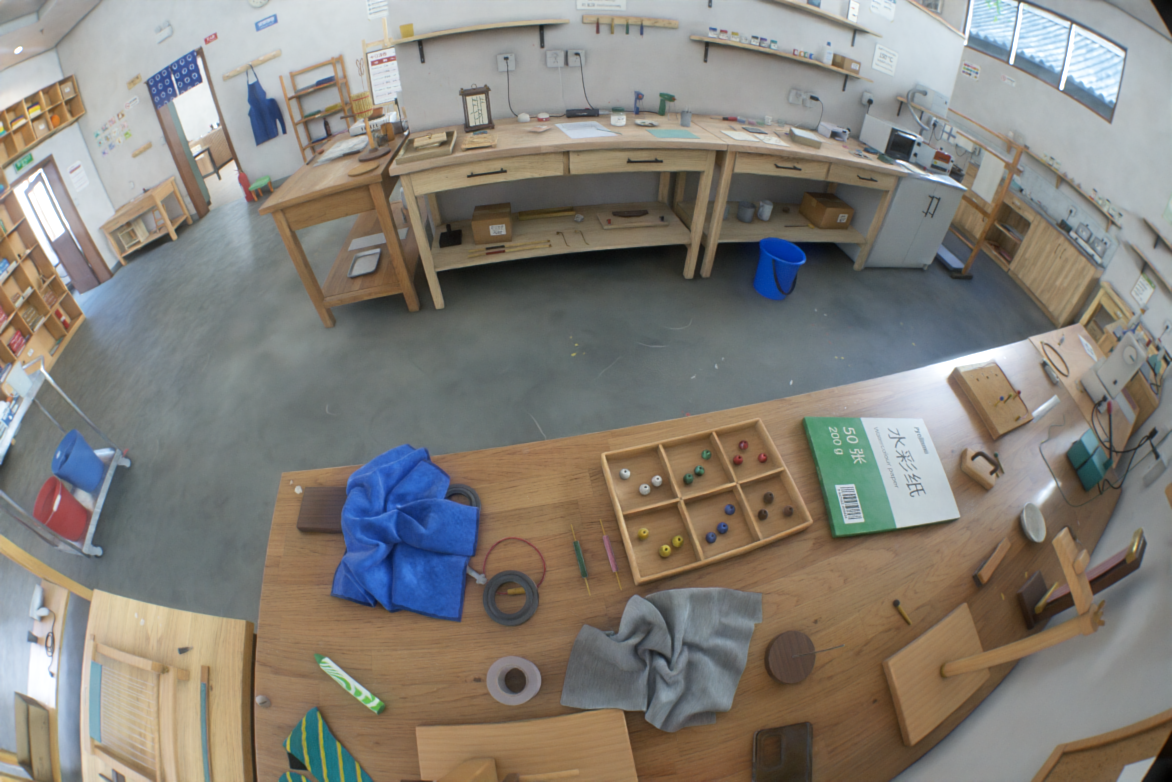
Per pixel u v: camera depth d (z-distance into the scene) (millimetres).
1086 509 362
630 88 1805
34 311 1841
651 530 506
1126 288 1080
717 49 1639
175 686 325
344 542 501
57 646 532
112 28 1405
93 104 1943
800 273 2218
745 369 1704
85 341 2289
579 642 415
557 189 2225
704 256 2092
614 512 531
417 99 1679
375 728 338
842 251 2438
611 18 1487
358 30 2907
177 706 322
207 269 2734
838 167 1661
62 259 2680
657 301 2026
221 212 3816
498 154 1462
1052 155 1614
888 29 1387
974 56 2051
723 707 340
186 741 286
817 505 511
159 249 3457
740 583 452
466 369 1755
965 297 2147
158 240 3736
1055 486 429
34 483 1186
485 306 2040
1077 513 368
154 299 2547
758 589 444
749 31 1546
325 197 1486
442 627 431
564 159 1564
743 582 453
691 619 421
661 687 364
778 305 2003
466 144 1460
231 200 4092
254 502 1316
